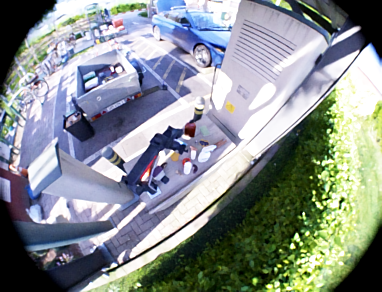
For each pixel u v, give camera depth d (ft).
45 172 1.274
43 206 3.657
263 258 2.190
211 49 8.639
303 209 2.496
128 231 4.377
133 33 15.647
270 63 2.137
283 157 6.800
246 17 1.823
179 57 11.392
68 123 4.735
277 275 1.453
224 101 4.023
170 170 3.217
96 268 2.625
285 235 2.426
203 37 8.503
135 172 1.603
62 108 6.916
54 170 1.350
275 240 2.514
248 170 6.463
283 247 2.042
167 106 7.876
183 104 8.102
